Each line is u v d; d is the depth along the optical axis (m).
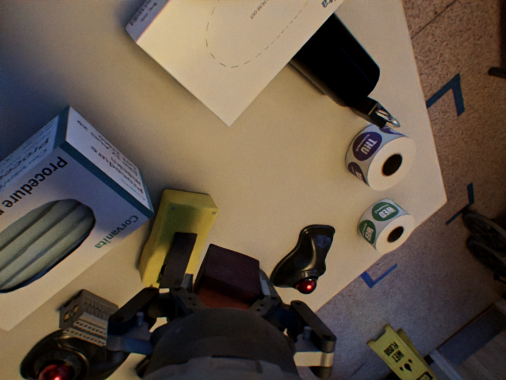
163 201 0.379
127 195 0.280
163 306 0.231
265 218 0.486
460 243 2.618
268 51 0.261
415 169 0.571
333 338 0.192
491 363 3.719
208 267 0.262
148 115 0.334
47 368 0.429
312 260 0.540
